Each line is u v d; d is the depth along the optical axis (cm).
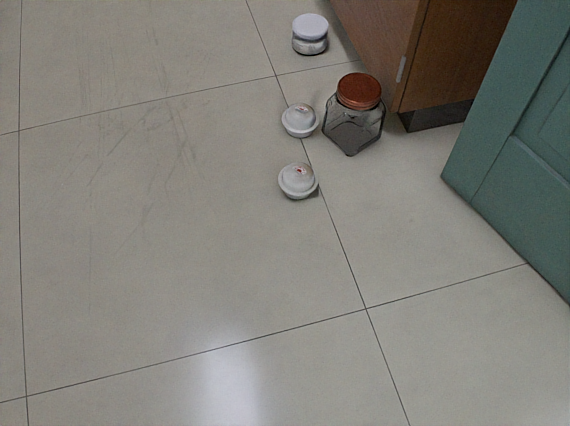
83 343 87.8
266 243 97.7
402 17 87.2
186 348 87.5
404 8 85.7
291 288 93.1
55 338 88.1
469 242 97.9
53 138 110.8
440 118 109.7
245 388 84.1
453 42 90.0
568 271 86.8
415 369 85.7
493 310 90.9
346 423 81.3
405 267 95.2
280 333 88.9
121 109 114.9
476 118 87.1
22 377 84.6
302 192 100.1
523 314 90.5
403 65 91.6
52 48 125.7
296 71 120.9
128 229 99.2
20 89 118.6
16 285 93.2
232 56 123.5
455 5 82.5
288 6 133.4
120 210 101.4
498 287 93.1
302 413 82.1
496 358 86.5
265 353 87.1
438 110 107.1
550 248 87.9
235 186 104.3
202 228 99.3
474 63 96.4
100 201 102.5
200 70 121.1
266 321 90.0
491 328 89.2
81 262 95.6
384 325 89.6
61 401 82.7
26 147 109.6
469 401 82.9
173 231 99.0
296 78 119.7
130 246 97.3
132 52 124.5
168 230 99.1
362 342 88.1
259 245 97.5
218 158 107.8
